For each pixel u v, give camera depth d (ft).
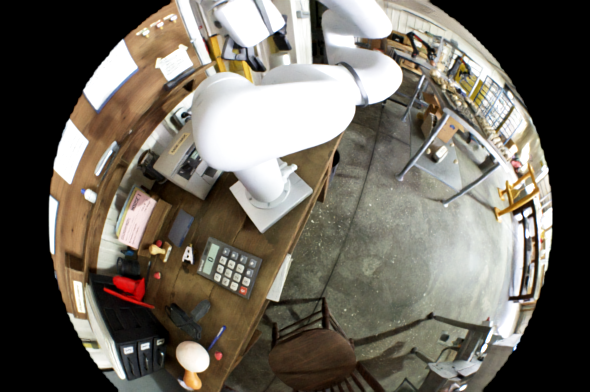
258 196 1.182
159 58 0.594
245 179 0.935
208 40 2.580
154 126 1.283
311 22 7.194
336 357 1.715
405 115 4.677
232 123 0.340
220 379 0.847
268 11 0.250
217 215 1.395
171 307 1.006
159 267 1.262
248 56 0.487
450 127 2.896
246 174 0.878
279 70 0.483
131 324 0.635
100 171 0.626
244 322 1.077
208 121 0.315
